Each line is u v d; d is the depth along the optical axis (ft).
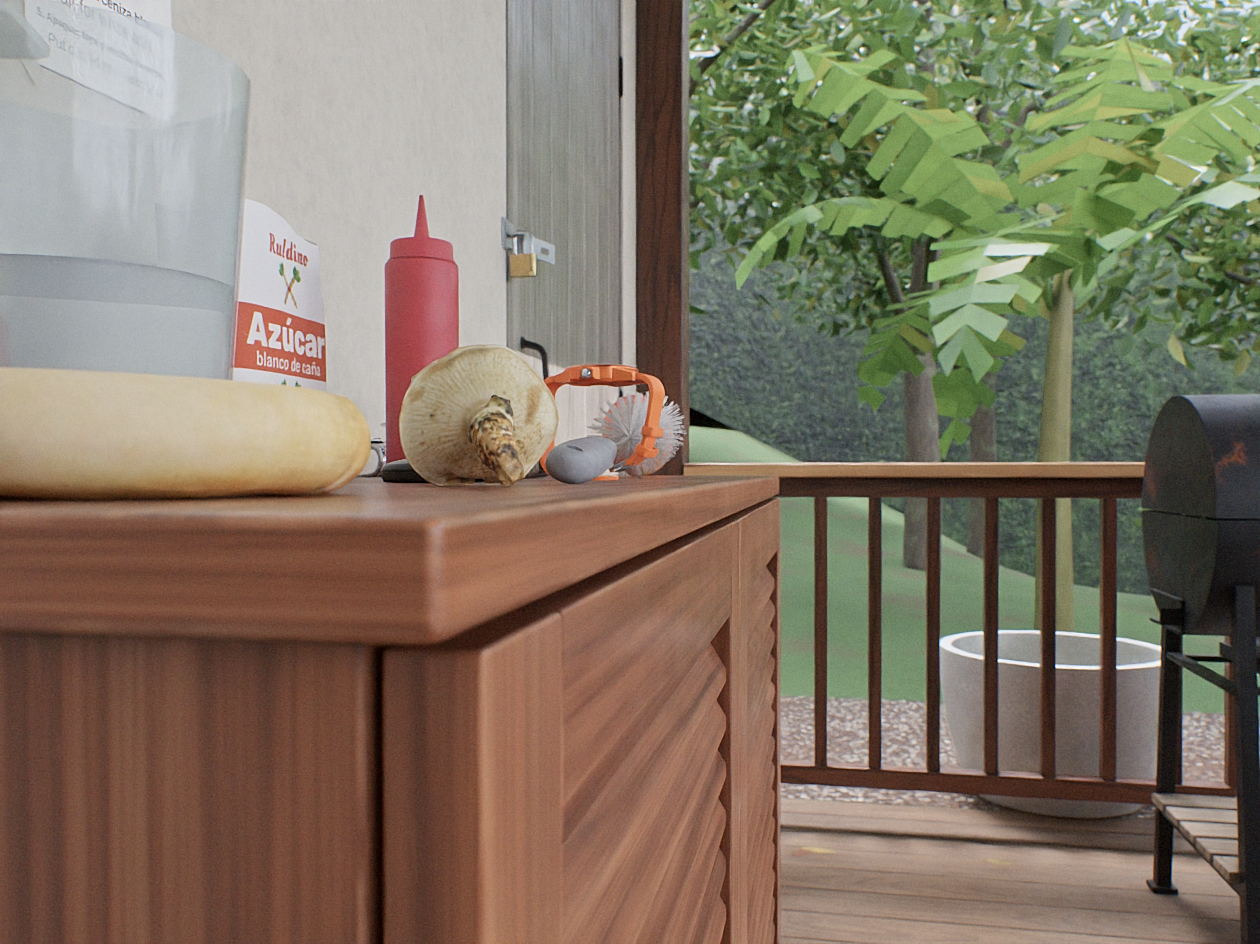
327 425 0.819
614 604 0.883
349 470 0.896
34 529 0.552
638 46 8.610
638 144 8.617
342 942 0.563
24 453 0.695
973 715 8.981
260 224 2.267
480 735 0.555
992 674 8.251
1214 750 10.775
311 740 0.565
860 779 8.437
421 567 0.510
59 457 0.700
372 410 3.743
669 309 8.580
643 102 8.606
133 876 0.587
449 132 4.486
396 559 0.513
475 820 0.555
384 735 0.566
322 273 3.378
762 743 2.922
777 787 3.349
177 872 0.582
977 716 8.940
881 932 6.558
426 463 1.360
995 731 8.251
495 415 1.280
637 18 8.610
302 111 3.251
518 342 5.462
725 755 1.868
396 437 2.428
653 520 1.105
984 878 7.423
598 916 0.865
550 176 6.071
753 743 2.600
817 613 8.511
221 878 0.576
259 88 3.009
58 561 0.550
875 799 9.191
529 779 0.636
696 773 1.497
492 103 5.047
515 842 0.608
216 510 0.564
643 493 1.064
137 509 0.579
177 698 0.581
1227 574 5.769
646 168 8.606
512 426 1.295
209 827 0.578
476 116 4.823
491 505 0.637
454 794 0.558
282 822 0.569
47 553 0.551
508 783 0.595
